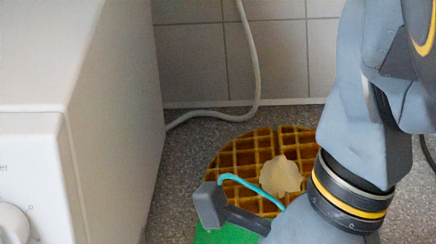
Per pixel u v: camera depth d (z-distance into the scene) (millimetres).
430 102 634
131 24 1014
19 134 769
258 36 1200
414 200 1091
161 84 1245
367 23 568
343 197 678
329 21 1182
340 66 650
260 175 1113
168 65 1230
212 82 1237
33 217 806
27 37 869
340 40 651
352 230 689
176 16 1196
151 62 1109
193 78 1237
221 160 1154
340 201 681
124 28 984
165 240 1082
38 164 778
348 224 683
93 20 880
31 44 860
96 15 887
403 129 656
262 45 1206
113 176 938
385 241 1049
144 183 1071
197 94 1248
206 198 709
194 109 1252
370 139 665
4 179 790
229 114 1238
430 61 351
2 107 796
